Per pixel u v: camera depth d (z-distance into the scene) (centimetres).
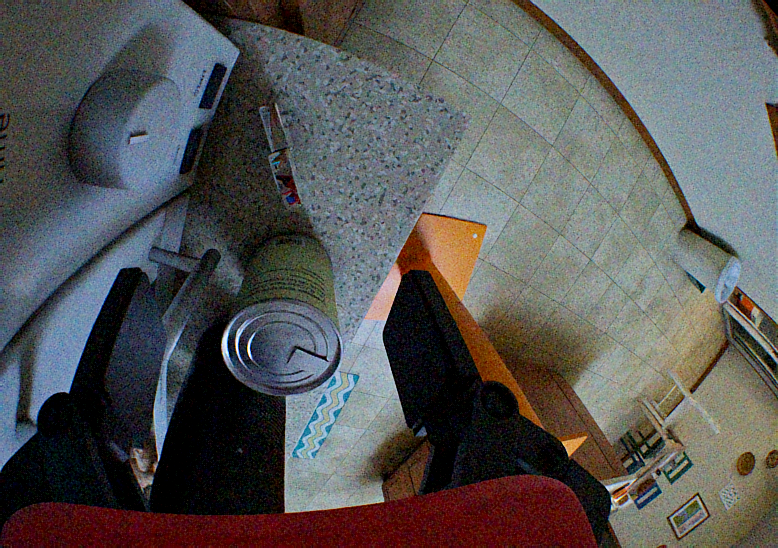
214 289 27.6
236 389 22.7
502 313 153.7
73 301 8.9
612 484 107.5
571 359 187.2
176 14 6.2
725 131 41.4
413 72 84.0
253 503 16.9
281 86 18.2
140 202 12.5
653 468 207.1
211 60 11.8
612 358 197.3
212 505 15.2
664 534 254.2
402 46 77.6
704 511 209.3
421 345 8.3
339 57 17.4
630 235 133.2
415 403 8.7
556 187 114.8
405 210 25.8
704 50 21.5
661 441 253.0
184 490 15.4
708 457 237.1
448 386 7.3
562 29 65.0
